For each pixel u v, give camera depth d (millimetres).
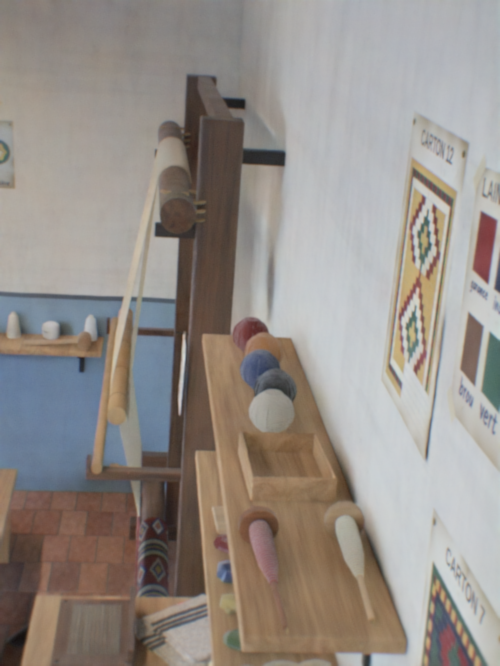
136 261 3763
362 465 1872
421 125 1566
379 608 1593
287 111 3099
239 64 4843
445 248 1410
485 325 1234
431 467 1438
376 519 1750
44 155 4895
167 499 4919
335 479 1898
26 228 4985
